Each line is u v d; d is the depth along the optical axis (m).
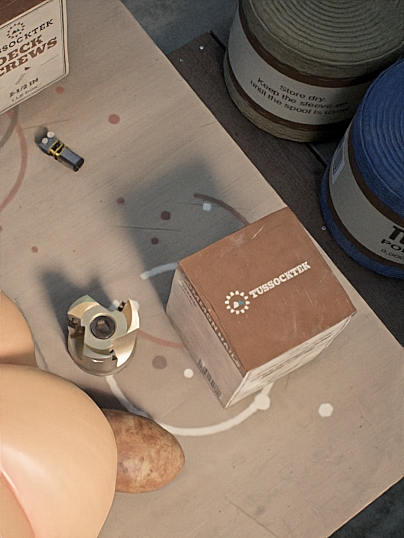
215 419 0.669
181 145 0.740
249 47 1.312
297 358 0.638
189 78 1.473
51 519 0.488
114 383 0.670
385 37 1.245
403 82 1.225
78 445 0.496
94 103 0.746
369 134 1.196
